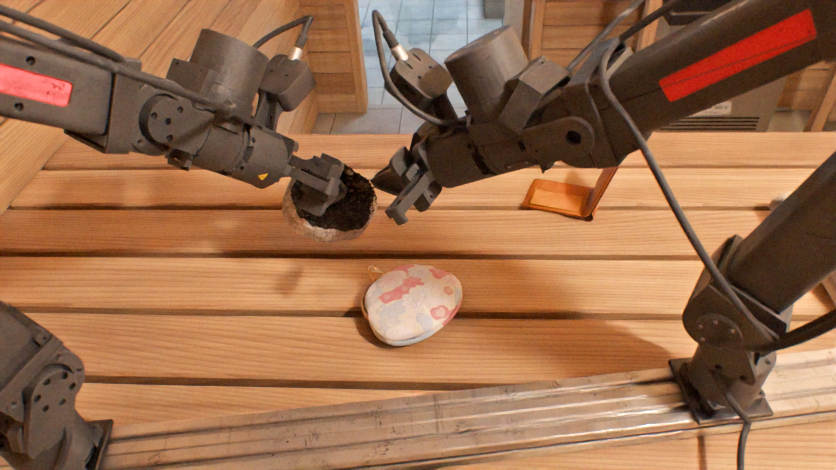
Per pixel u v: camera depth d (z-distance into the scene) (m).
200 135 0.497
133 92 0.437
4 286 0.744
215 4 1.608
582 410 0.555
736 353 0.476
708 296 0.469
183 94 0.377
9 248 0.797
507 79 0.479
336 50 2.570
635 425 0.541
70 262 0.773
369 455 0.529
